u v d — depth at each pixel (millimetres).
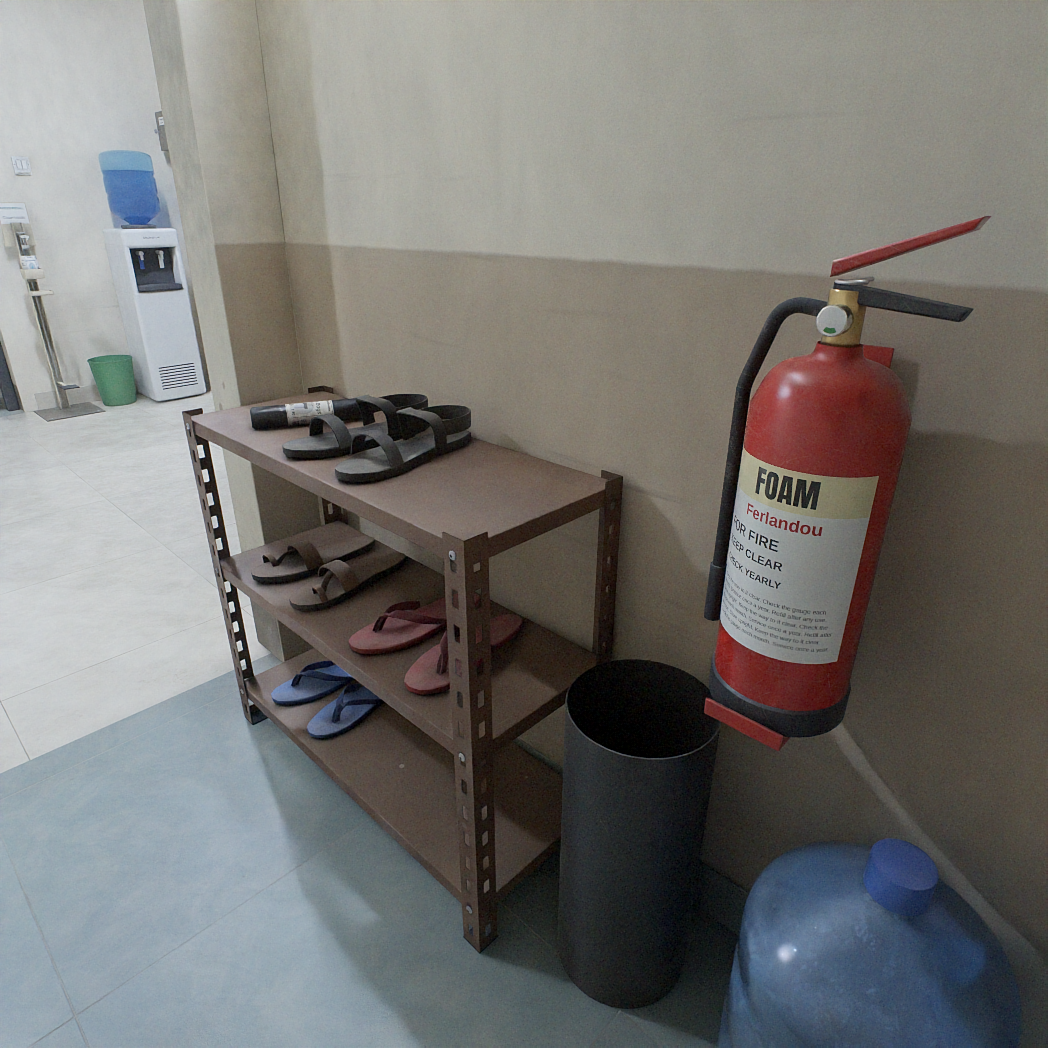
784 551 656
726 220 783
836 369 609
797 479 625
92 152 3848
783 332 775
